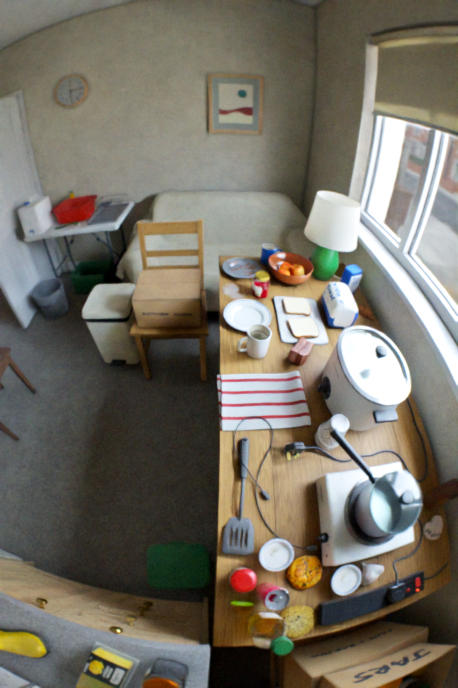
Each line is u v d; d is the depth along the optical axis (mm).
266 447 729
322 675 232
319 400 824
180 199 1933
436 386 715
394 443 690
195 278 1459
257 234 2059
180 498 1279
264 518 591
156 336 1529
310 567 468
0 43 771
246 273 1304
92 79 1367
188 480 1348
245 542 550
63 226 1871
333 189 1512
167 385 1775
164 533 1147
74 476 1341
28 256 2139
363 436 722
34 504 1195
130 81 1420
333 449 706
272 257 1279
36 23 723
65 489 1282
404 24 275
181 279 1456
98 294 1664
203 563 882
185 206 1957
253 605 406
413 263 910
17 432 1507
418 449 659
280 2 790
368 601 361
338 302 978
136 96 1525
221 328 1057
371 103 871
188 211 1981
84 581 928
